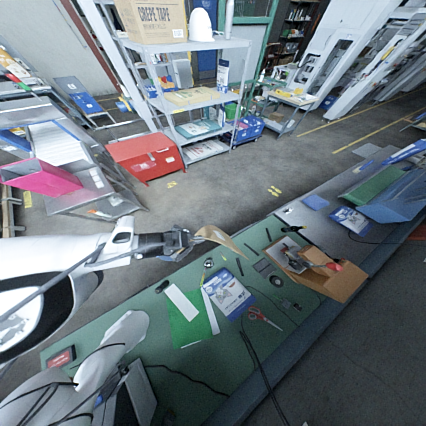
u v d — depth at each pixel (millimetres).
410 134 2933
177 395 461
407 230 757
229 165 2236
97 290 1234
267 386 368
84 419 265
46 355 506
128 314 570
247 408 406
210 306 598
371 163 1184
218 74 1361
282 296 625
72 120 1268
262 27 1437
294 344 506
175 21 834
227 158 2337
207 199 1837
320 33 2311
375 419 300
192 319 572
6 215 1485
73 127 1264
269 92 2175
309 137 2775
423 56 2908
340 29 2143
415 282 518
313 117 3289
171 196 1852
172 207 1753
